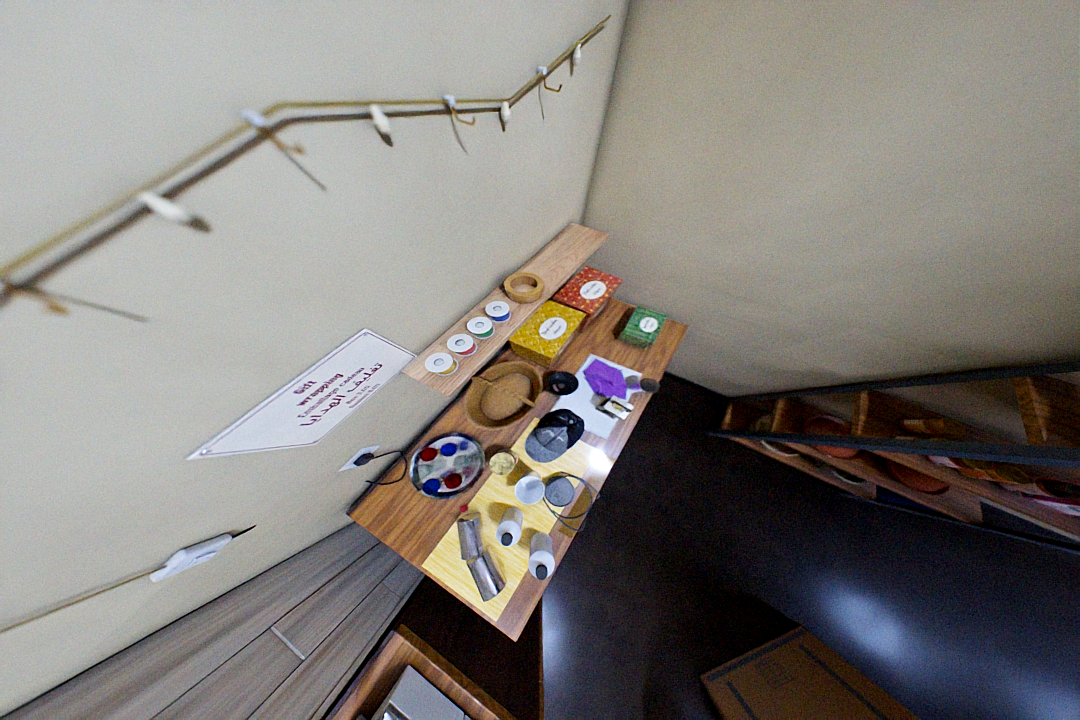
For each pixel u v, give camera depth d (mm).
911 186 505
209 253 227
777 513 1502
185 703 409
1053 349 641
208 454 336
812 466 1519
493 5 289
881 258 636
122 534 314
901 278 655
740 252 792
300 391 393
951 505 1123
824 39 407
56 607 304
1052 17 322
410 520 785
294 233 269
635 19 477
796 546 1422
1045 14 322
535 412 965
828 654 1112
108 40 144
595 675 1167
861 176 524
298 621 582
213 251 229
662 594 1312
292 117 218
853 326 841
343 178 274
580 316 927
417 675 613
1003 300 599
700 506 1515
